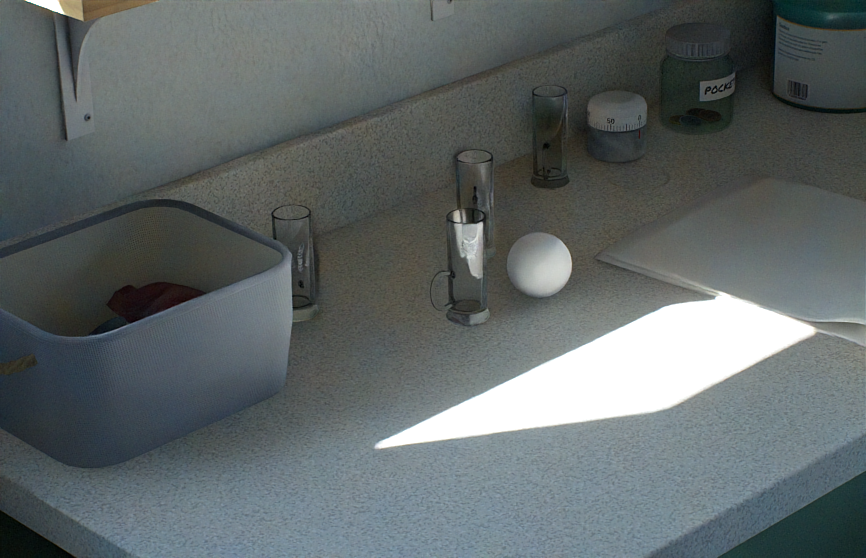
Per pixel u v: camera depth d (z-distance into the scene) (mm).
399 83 2284
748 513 1774
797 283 2093
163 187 2099
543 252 2063
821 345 2000
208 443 1868
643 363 1977
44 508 1798
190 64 2091
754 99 2549
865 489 1952
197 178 2116
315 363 1992
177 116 2097
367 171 2260
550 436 1864
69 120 2006
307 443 1863
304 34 2177
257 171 2158
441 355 2000
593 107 2382
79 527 1766
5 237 2002
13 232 2006
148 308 2015
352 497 1783
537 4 2393
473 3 2326
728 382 1941
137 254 2034
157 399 1842
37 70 1975
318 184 2218
